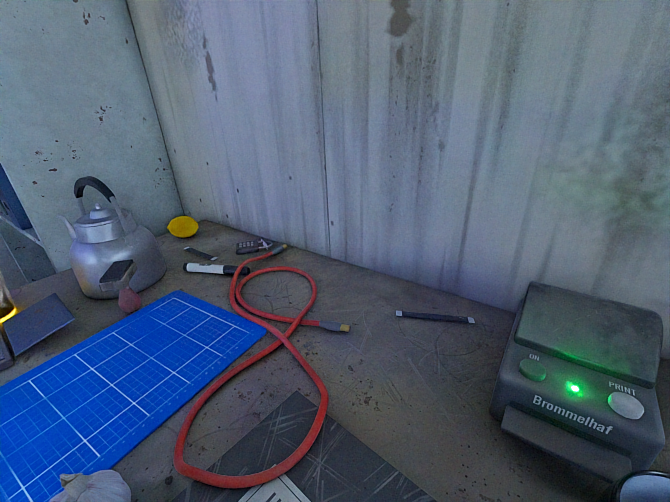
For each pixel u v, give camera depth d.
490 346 0.419
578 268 0.408
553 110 0.361
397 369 0.391
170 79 0.742
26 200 0.662
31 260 1.138
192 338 0.452
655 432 0.248
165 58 0.723
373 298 0.525
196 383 0.381
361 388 0.369
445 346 0.422
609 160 0.350
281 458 0.273
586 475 0.278
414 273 0.558
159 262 0.601
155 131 0.834
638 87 0.316
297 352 0.410
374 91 0.472
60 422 0.343
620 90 0.324
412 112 0.452
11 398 0.373
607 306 0.320
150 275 0.578
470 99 0.404
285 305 0.518
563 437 0.277
